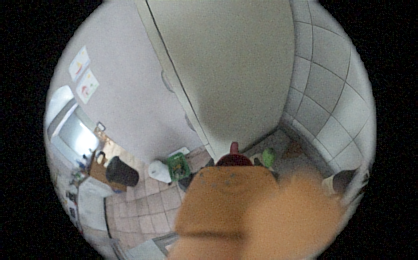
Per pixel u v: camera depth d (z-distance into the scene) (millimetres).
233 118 306
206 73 181
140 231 779
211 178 107
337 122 161
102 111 575
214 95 224
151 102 804
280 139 464
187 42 126
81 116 1640
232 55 172
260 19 116
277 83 284
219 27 121
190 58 149
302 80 259
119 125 760
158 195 1227
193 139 1372
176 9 73
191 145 1438
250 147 535
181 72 160
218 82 205
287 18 107
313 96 242
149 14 62
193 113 235
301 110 334
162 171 1148
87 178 621
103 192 1016
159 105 861
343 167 130
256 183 86
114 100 600
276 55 202
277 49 188
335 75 106
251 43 162
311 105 269
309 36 110
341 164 145
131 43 398
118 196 1248
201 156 1531
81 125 1631
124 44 370
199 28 114
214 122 282
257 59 196
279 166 381
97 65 324
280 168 374
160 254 169
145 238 695
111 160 1143
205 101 225
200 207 64
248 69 209
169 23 90
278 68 239
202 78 185
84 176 631
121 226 768
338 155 167
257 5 85
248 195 70
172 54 131
